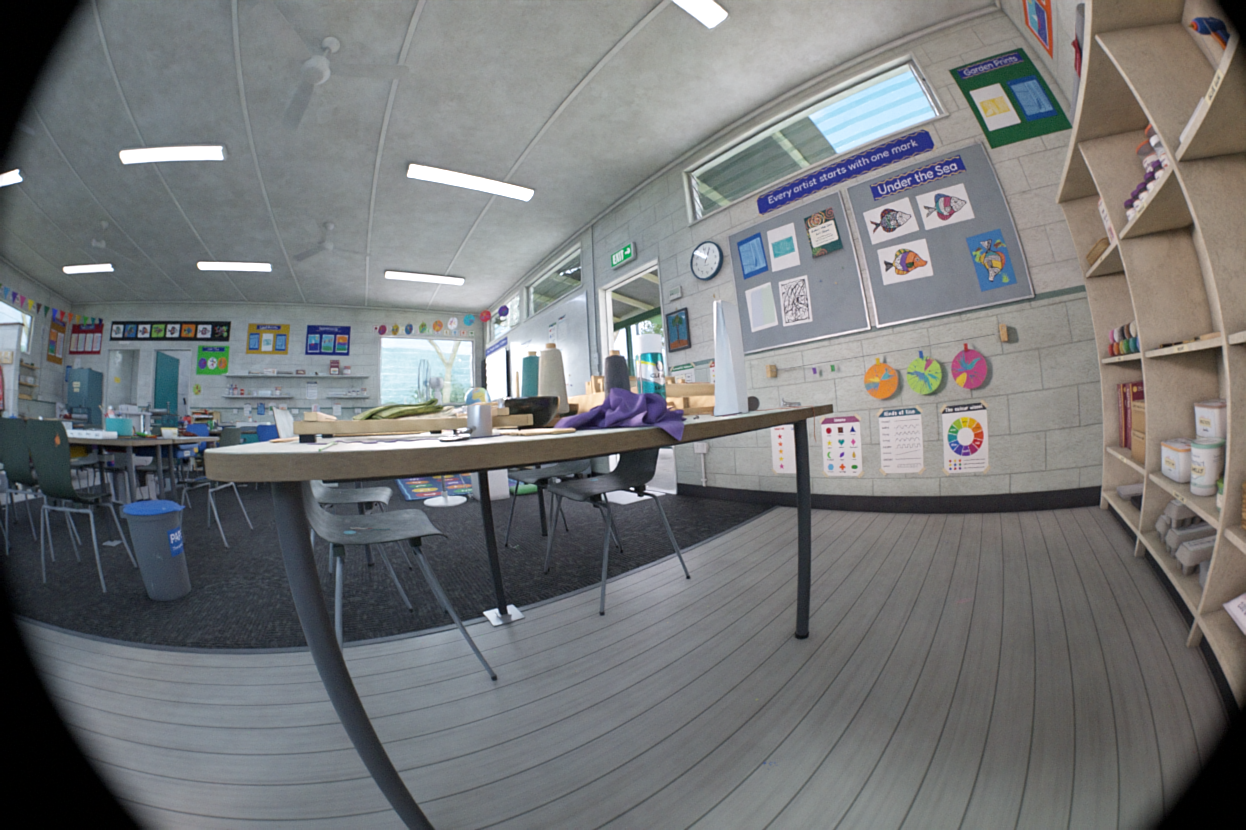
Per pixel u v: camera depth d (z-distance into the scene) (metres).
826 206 2.065
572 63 1.869
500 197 3.342
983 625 0.624
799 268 2.238
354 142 2.033
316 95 1.441
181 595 0.534
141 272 1.875
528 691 0.711
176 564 0.564
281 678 0.474
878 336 1.875
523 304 5.540
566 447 0.407
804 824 0.277
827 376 2.119
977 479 1.416
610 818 0.340
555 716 0.623
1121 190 0.485
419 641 0.869
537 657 0.871
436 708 0.585
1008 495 1.268
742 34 1.675
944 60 1.304
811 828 0.264
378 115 1.868
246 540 1.310
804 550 0.891
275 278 3.690
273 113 1.372
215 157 1.329
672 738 0.551
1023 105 1.020
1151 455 0.454
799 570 0.895
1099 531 0.696
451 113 2.091
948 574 0.961
